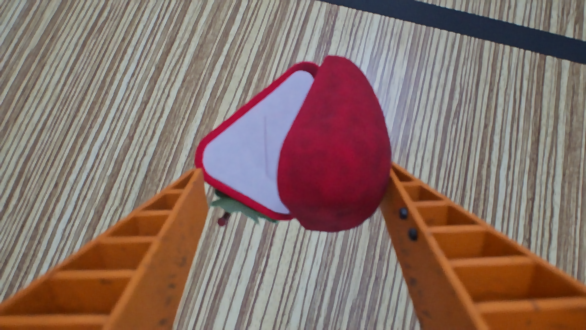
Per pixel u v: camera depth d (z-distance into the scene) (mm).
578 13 538
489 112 492
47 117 488
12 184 461
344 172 99
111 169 467
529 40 524
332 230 124
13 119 487
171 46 519
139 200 456
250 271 433
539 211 454
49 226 447
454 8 539
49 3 540
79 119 487
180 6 538
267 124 144
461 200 458
